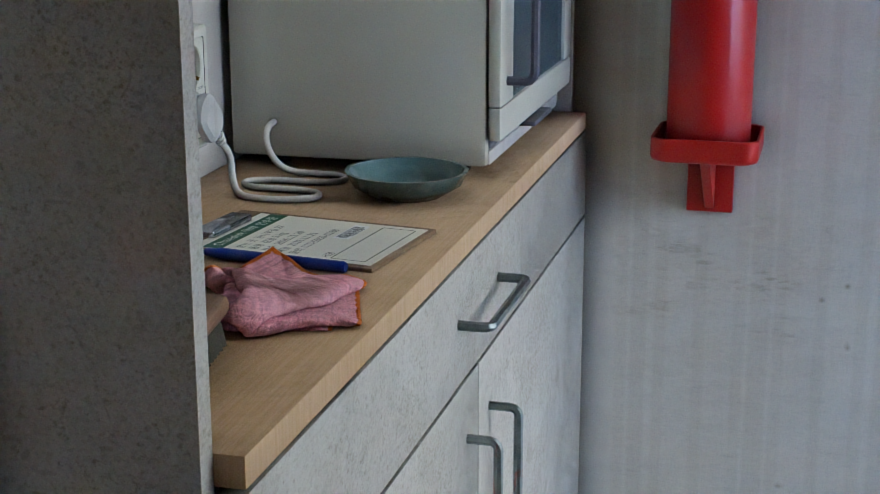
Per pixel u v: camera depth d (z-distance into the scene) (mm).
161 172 823
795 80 1918
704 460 2080
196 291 842
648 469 2105
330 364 1027
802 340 2002
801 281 1982
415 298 1213
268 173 1608
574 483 2080
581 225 1991
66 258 852
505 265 1544
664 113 1972
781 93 1927
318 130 1615
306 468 985
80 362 867
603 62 1976
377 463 1143
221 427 918
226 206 1466
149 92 812
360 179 1463
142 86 812
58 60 822
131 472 877
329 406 1024
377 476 1145
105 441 876
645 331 2055
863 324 1975
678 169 1986
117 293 849
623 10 1952
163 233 832
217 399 964
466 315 1392
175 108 811
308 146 1623
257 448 894
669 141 1837
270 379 999
